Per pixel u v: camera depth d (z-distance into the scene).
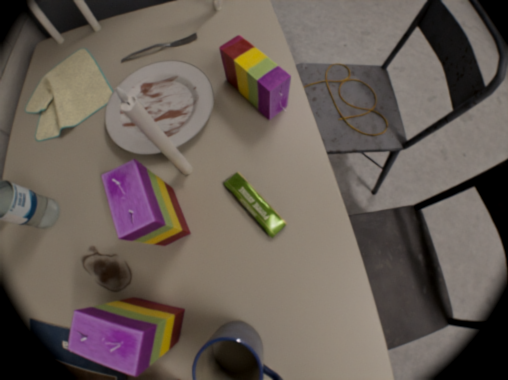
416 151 1.220
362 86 0.846
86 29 0.627
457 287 0.966
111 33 0.609
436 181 1.155
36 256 0.401
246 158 0.452
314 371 0.321
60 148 0.484
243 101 0.499
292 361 0.328
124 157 0.467
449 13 0.558
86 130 0.496
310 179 0.430
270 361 0.330
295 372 0.322
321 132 0.787
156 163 0.458
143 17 0.624
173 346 0.343
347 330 0.339
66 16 0.662
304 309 0.355
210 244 0.398
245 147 0.460
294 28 1.590
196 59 0.550
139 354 0.225
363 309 0.349
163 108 0.498
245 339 0.274
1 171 0.486
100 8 0.675
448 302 0.578
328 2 1.682
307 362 0.326
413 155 1.213
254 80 0.414
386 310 0.587
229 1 0.624
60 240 0.411
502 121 1.258
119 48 0.584
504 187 0.424
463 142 1.223
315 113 0.814
